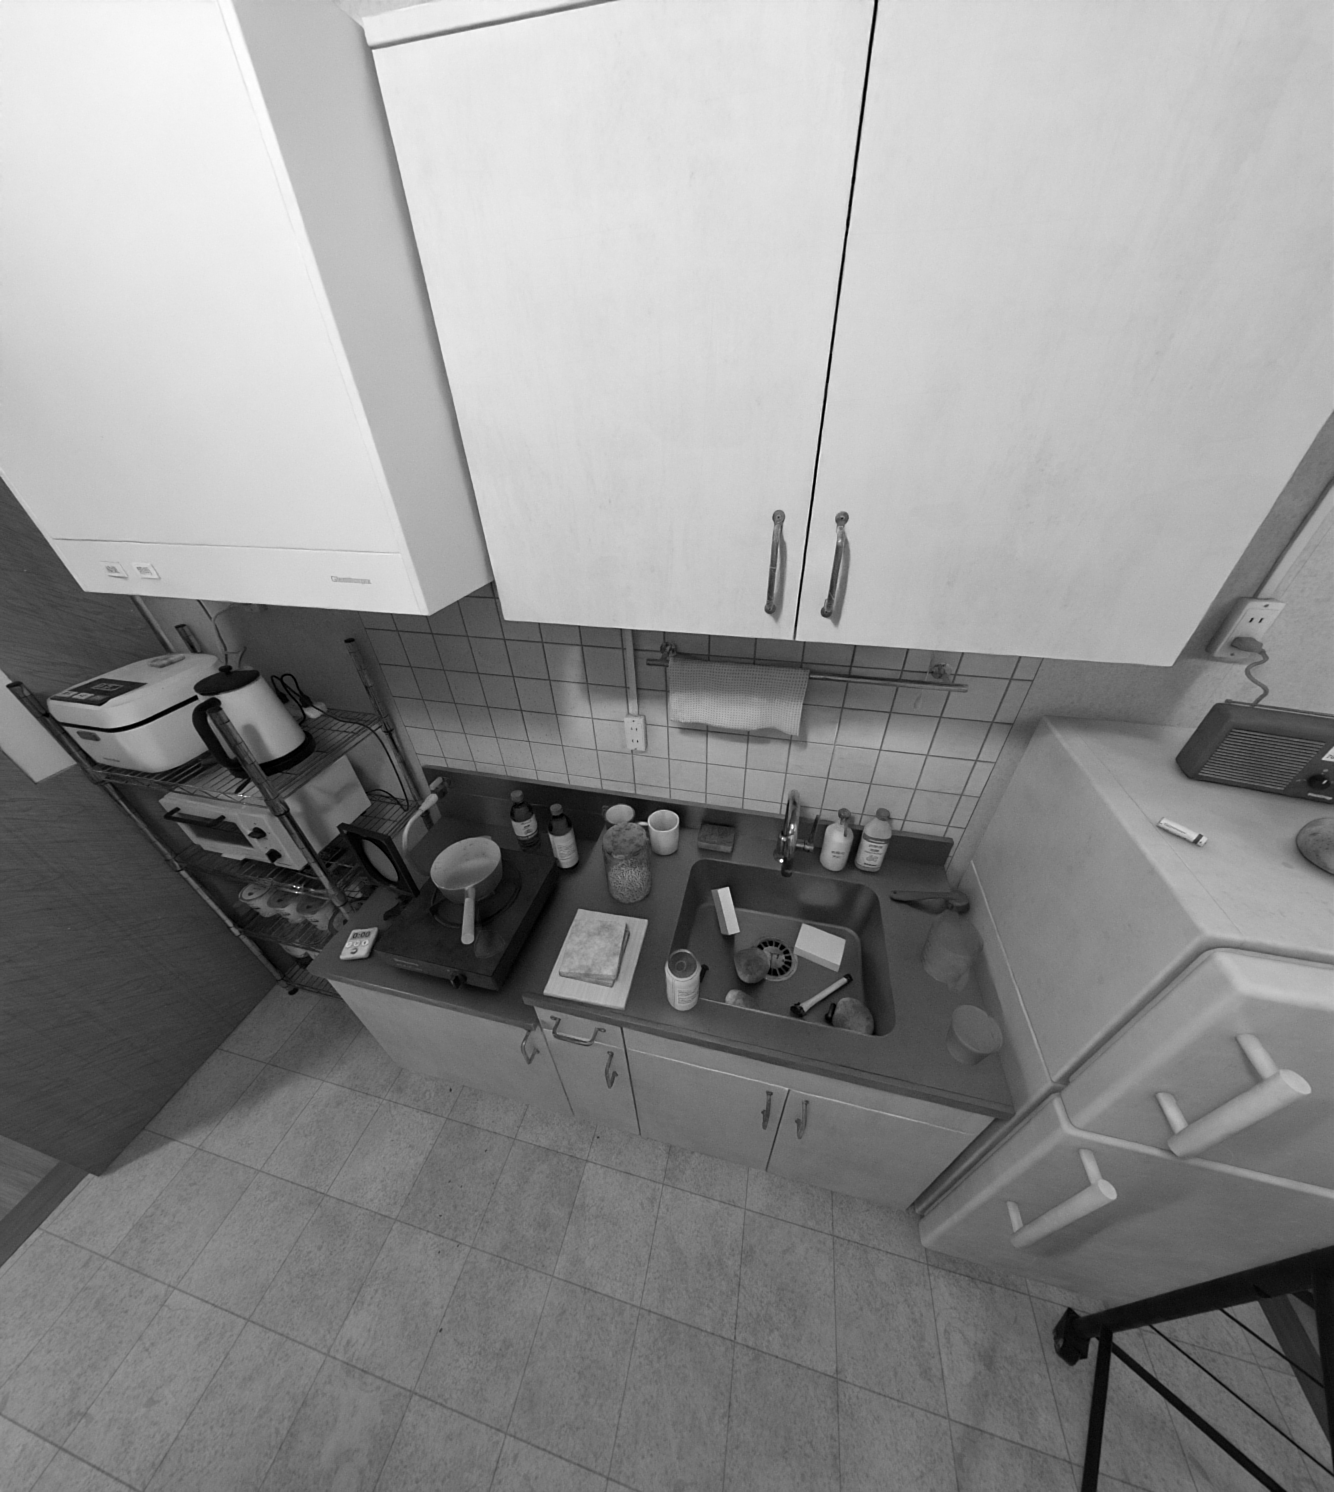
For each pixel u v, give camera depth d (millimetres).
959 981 972
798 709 968
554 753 1324
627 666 1114
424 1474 972
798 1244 1227
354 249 451
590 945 1001
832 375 490
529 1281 1184
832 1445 989
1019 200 400
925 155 397
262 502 563
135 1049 1408
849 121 396
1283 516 713
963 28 360
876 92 385
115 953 1339
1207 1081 585
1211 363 426
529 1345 1103
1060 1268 1053
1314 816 685
